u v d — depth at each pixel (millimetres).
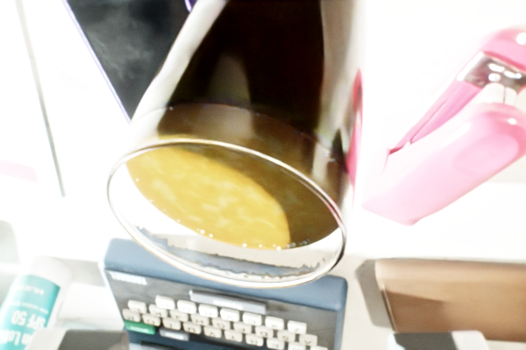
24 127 515
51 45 444
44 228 628
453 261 521
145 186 284
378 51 391
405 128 425
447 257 528
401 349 118
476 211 479
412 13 366
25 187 579
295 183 261
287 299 562
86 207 585
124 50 419
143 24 400
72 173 551
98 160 529
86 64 451
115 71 435
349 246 545
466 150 354
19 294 648
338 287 563
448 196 397
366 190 446
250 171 262
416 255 535
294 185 262
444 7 359
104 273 591
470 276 512
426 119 412
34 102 490
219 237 302
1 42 450
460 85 387
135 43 413
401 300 554
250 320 591
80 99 479
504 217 477
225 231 297
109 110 481
